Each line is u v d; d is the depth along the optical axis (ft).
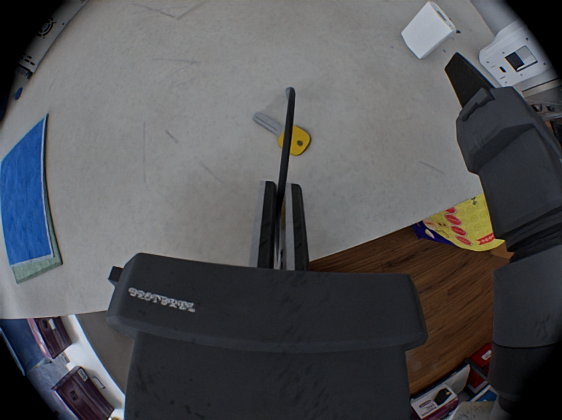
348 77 0.601
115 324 0.165
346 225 0.623
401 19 0.599
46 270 0.550
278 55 0.583
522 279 0.187
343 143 0.610
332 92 0.600
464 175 0.645
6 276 0.524
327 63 0.594
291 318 0.184
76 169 0.555
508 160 0.233
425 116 0.623
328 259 3.660
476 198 2.016
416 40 0.548
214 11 0.556
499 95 0.208
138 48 0.545
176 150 0.581
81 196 0.562
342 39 0.592
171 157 0.581
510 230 0.234
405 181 0.629
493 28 0.939
